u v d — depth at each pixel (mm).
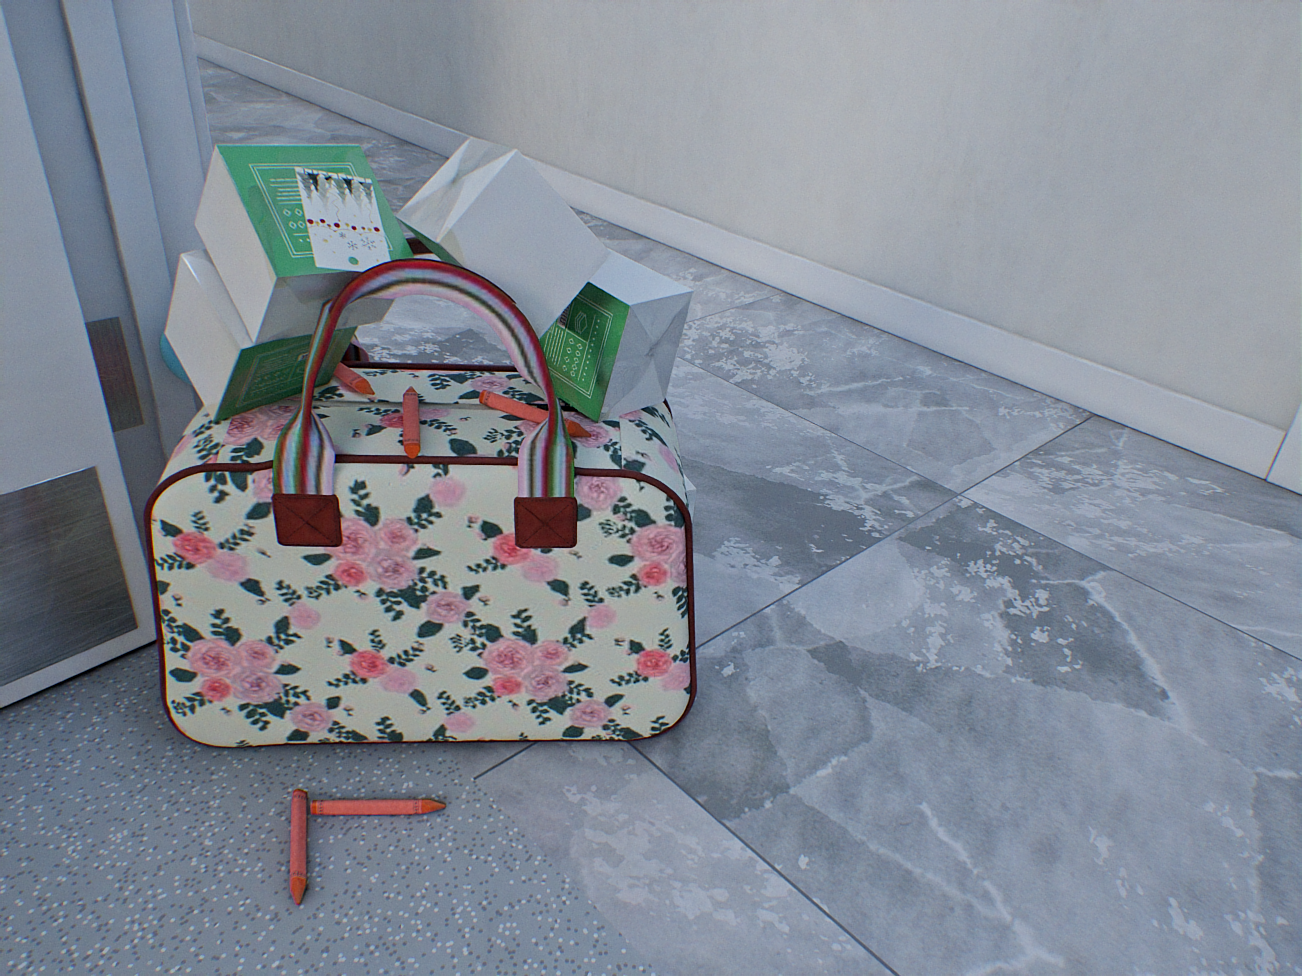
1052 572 1123
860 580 1088
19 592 818
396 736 832
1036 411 1472
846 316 1752
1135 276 1383
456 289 639
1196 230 1308
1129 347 1419
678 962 695
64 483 808
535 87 2189
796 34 1657
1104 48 1320
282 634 765
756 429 1372
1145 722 927
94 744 830
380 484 704
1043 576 1115
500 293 642
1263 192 1240
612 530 736
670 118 1924
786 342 1638
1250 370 1315
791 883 755
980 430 1410
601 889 740
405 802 783
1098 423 1450
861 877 763
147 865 736
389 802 782
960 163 1517
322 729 820
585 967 688
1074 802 840
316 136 2604
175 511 703
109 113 754
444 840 769
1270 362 1295
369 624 766
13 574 808
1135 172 1340
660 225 2021
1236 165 1252
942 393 1506
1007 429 1417
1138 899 763
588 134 2111
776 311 1753
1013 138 1446
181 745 834
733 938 713
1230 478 1333
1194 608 1082
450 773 825
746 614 1026
